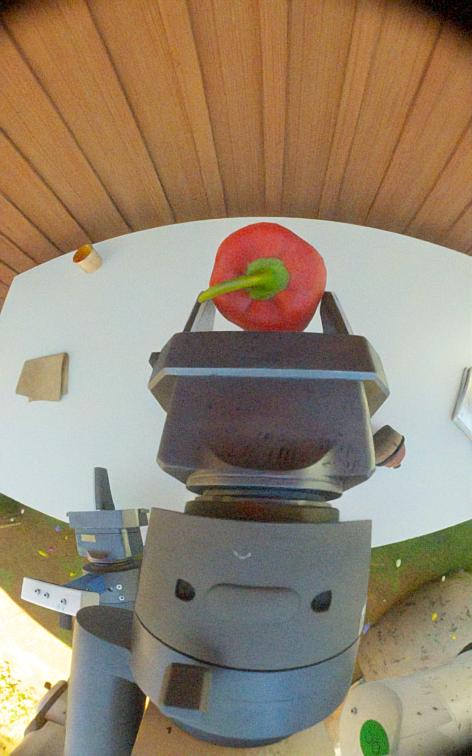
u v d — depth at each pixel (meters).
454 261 0.360
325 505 0.070
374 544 0.295
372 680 0.468
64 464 0.404
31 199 0.377
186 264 0.445
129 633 0.053
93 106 0.192
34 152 0.248
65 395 0.431
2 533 1.216
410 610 0.625
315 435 0.077
